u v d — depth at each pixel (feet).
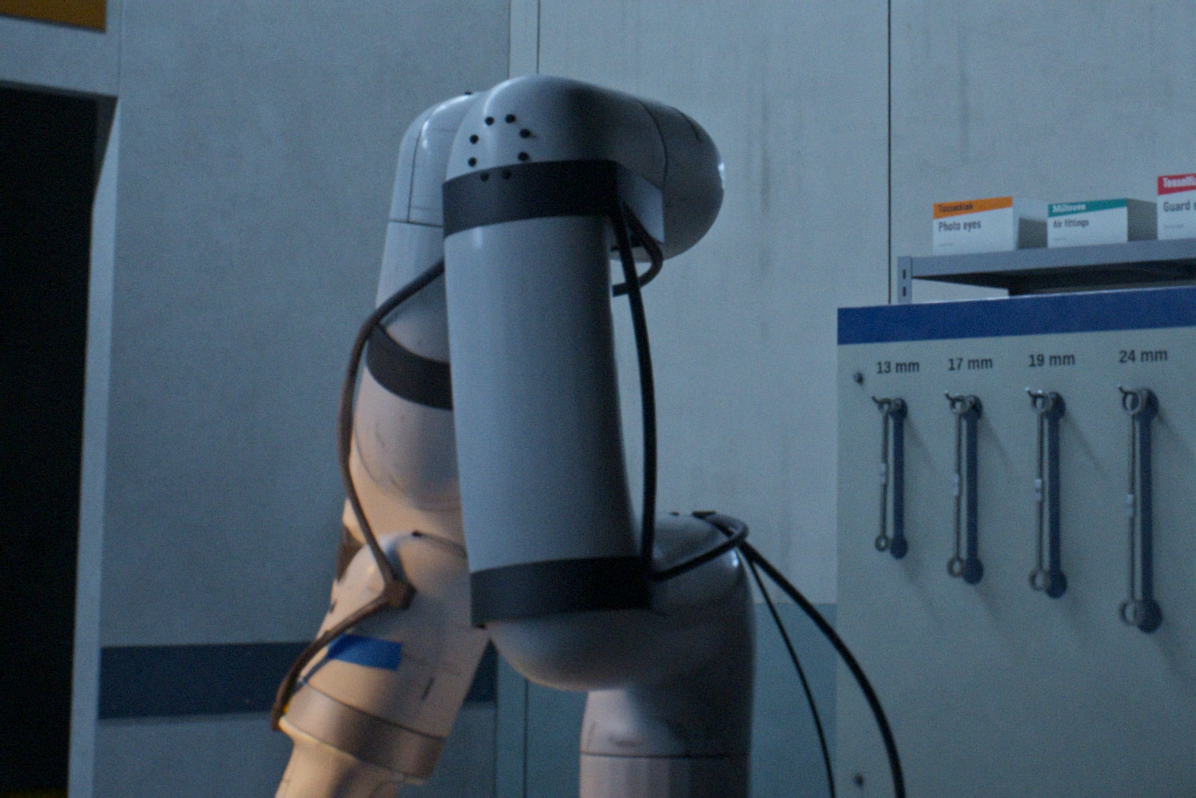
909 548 14.552
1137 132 23.679
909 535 14.562
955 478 14.299
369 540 5.050
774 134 25.817
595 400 4.622
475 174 4.726
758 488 25.421
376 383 5.104
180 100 24.831
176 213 24.683
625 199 4.742
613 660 4.617
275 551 25.104
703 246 26.117
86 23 24.176
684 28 26.567
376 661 5.016
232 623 24.691
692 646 4.794
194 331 24.699
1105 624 13.857
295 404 25.426
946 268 22.677
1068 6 24.215
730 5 26.292
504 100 4.757
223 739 24.502
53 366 30.939
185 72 24.900
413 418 5.051
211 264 24.902
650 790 4.802
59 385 30.845
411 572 5.050
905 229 24.875
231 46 25.295
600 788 4.840
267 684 24.883
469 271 4.703
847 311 14.956
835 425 25.034
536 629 4.582
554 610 4.555
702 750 4.825
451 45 27.218
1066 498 14.068
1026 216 22.674
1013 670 14.116
